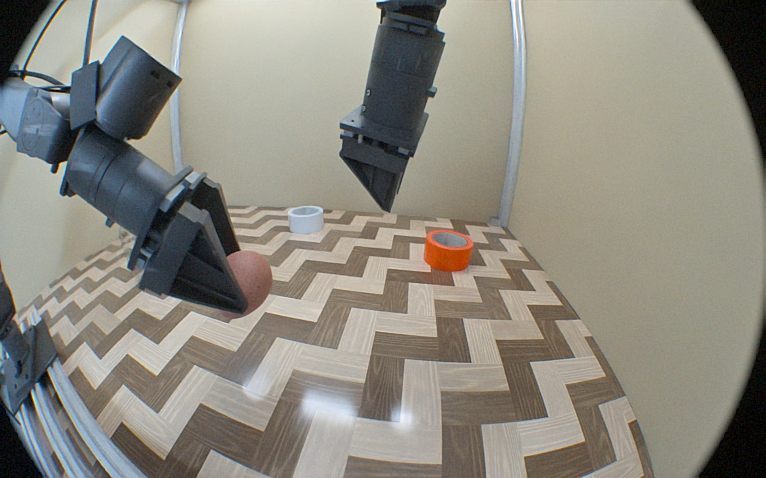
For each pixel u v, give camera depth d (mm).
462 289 424
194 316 321
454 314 362
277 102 700
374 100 194
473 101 614
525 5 391
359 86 649
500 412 203
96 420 103
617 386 181
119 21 260
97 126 93
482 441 175
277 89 680
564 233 409
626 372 178
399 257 532
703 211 80
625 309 215
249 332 309
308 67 638
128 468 71
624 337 204
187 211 129
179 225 122
